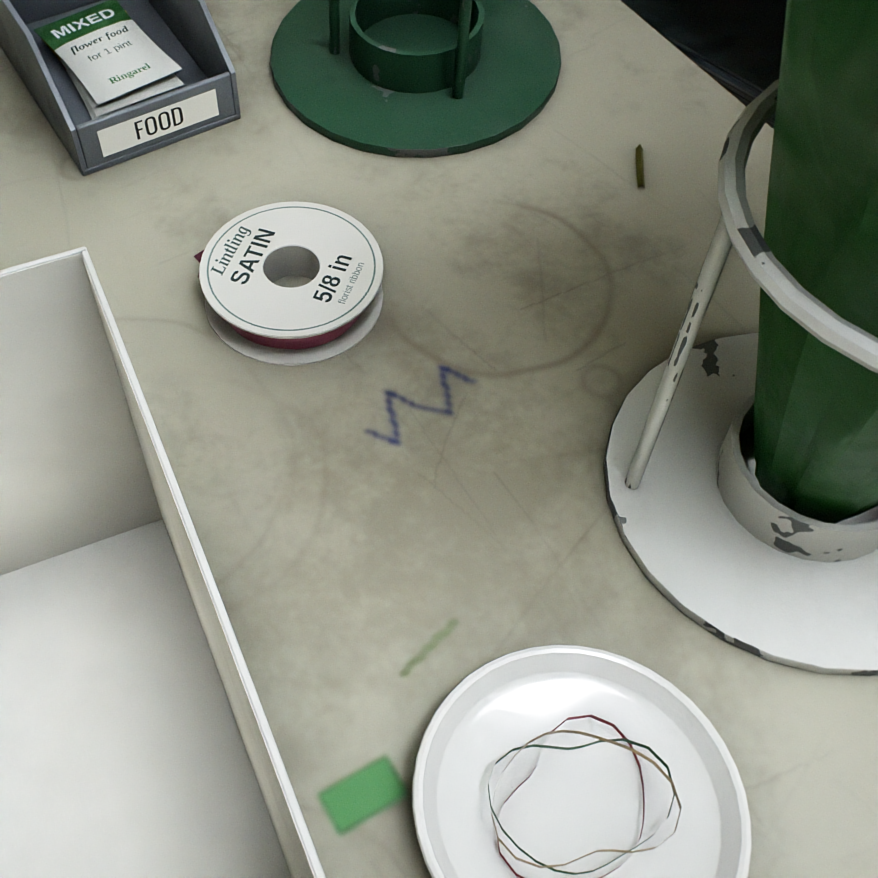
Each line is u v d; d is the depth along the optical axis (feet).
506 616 1.415
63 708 1.342
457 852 1.214
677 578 1.421
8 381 1.167
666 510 1.477
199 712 1.336
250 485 1.531
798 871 1.241
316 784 1.299
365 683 1.367
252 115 1.965
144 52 1.973
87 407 1.249
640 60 2.034
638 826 1.228
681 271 1.743
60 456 1.299
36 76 1.861
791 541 1.414
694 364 1.614
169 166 1.894
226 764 1.301
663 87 1.991
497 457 1.551
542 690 1.316
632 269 1.747
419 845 1.260
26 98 1.997
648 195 1.839
